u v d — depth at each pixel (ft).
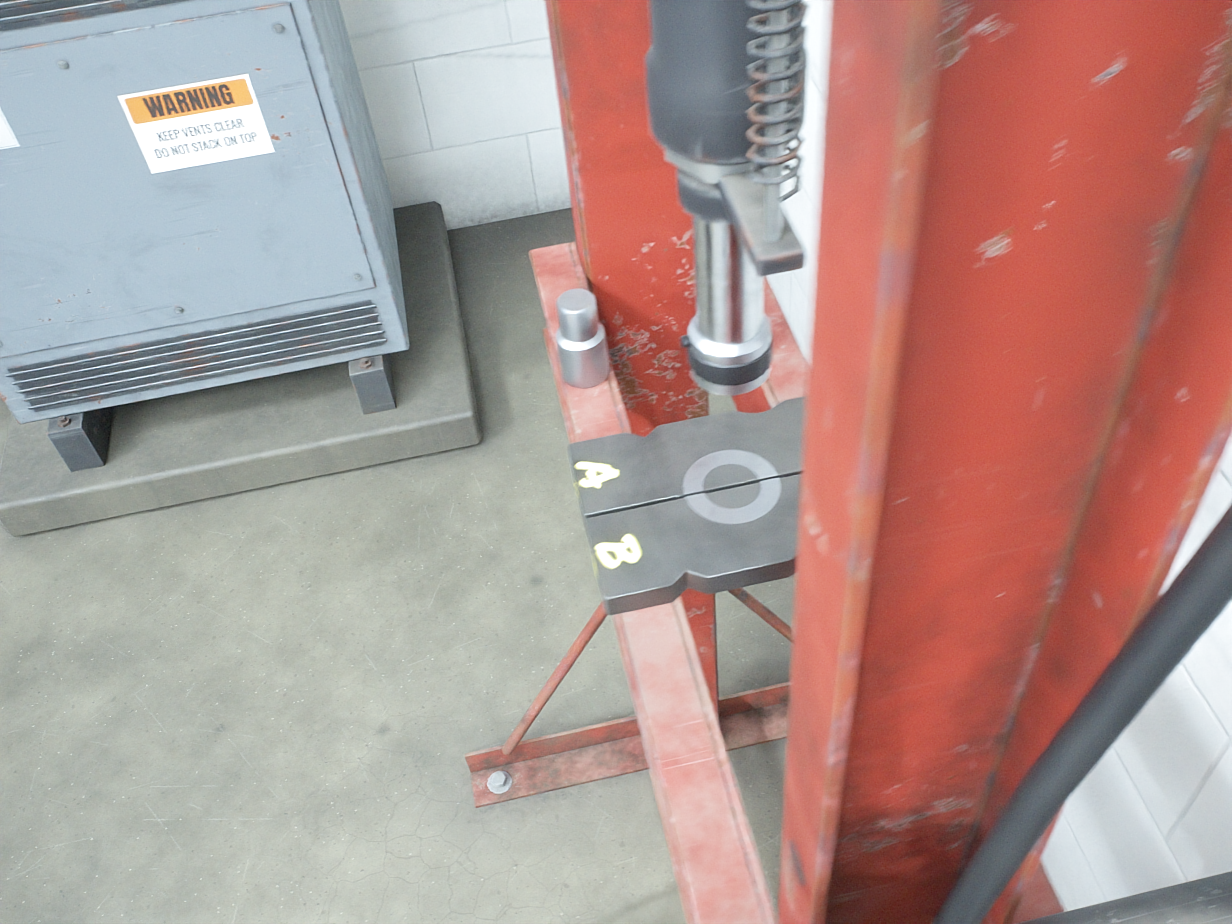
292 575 6.450
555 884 5.153
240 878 5.283
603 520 2.600
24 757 5.797
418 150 8.011
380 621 6.193
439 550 6.491
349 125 5.829
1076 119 0.901
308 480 6.930
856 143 0.800
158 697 5.976
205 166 5.602
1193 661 3.331
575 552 6.407
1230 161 0.921
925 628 1.409
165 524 6.780
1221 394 0.995
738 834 2.151
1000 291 1.020
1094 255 1.011
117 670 6.109
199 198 5.718
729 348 2.233
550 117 8.034
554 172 8.358
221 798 5.561
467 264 8.233
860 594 1.082
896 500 1.210
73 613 6.387
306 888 5.228
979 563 1.329
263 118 5.485
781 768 5.445
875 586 1.320
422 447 6.902
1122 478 1.192
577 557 6.383
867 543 1.025
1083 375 1.125
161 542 6.688
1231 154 0.918
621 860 5.204
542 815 5.378
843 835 1.811
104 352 6.271
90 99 5.253
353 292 6.326
